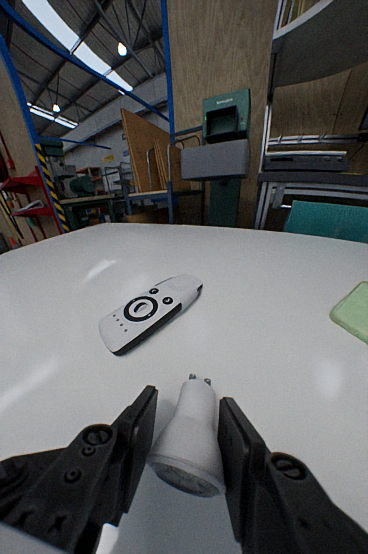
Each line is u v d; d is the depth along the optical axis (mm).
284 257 266
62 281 243
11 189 1307
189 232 473
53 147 1442
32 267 314
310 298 162
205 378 91
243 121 623
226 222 1038
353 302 146
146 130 833
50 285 234
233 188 911
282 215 1031
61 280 247
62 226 1349
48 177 1144
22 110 871
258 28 607
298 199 931
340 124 633
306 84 628
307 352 107
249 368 104
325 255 264
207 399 72
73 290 216
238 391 91
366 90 537
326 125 669
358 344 103
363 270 205
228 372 103
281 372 98
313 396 81
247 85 764
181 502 52
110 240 459
